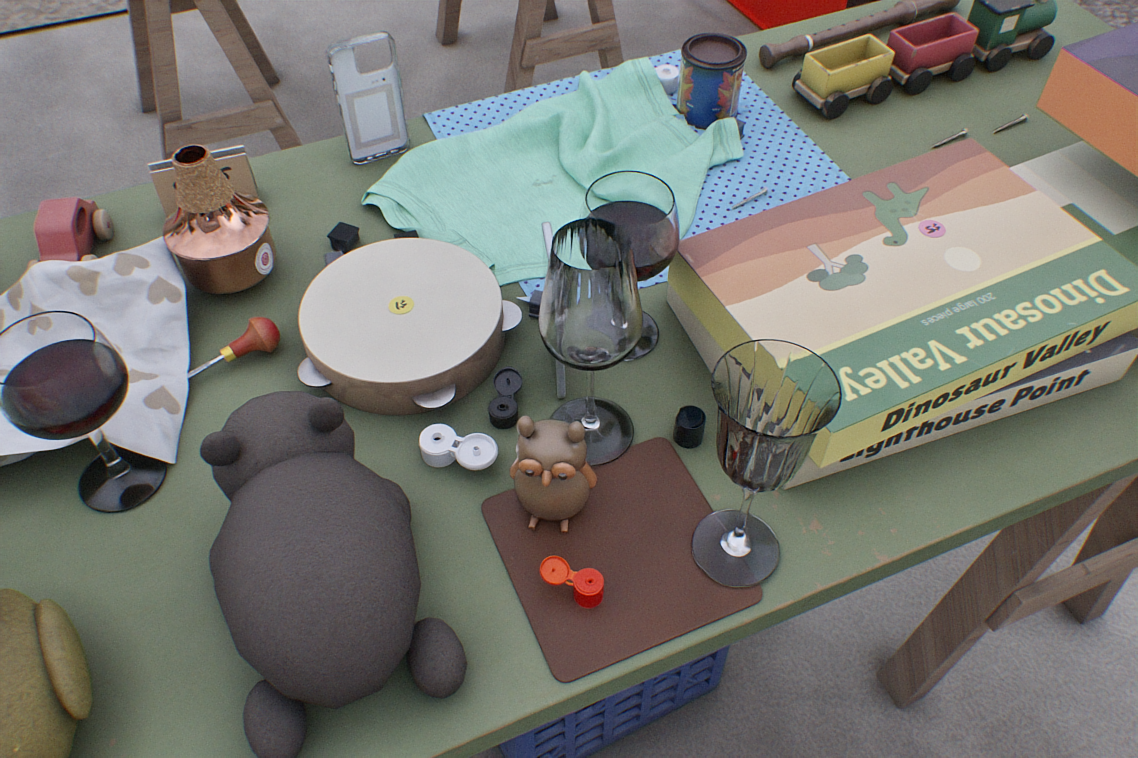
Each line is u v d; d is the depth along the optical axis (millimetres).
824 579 783
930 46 1188
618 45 2345
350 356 880
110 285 916
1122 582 1464
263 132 2455
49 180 2332
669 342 953
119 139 2438
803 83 1199
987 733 1457
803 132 1175
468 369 888
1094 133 960
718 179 1118
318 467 708
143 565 796
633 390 914
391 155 1153
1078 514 1137
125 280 917
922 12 1325
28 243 1054
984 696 1493
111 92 2573
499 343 928
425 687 697
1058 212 924
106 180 2332
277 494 685
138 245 1051
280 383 922
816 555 797
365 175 1128
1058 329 825
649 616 761
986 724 1465
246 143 2425
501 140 1143
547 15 2785
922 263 879
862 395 779
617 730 1422
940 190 947
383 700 721
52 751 647
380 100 1104
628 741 1451
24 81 2607
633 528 813
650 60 1276
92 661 743
